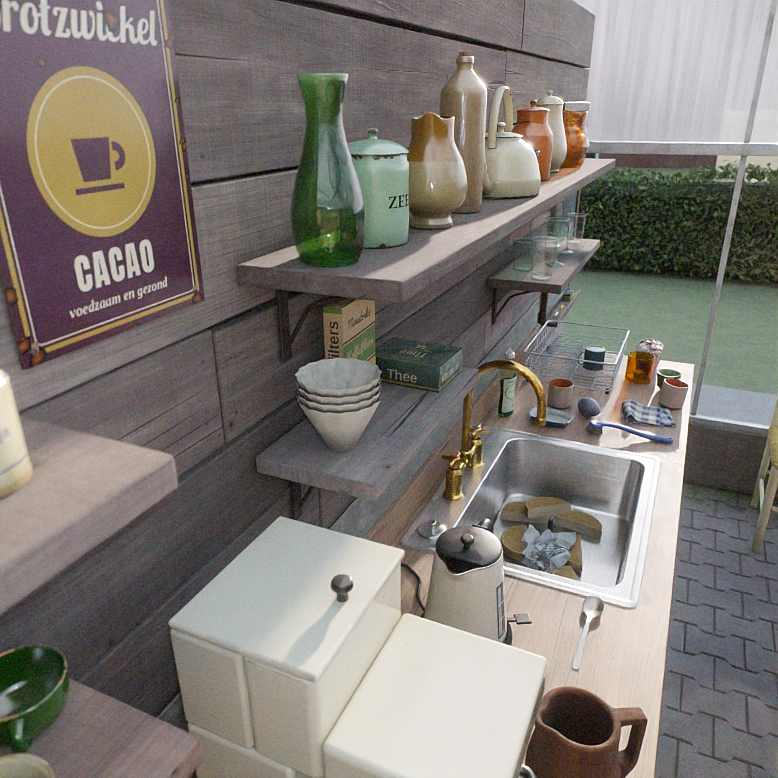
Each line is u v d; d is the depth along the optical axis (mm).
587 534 1887
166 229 750
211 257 837
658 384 2335
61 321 643
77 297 655
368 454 995
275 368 1014
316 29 967
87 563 733
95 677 772
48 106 594
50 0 579
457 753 636
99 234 667
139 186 705
